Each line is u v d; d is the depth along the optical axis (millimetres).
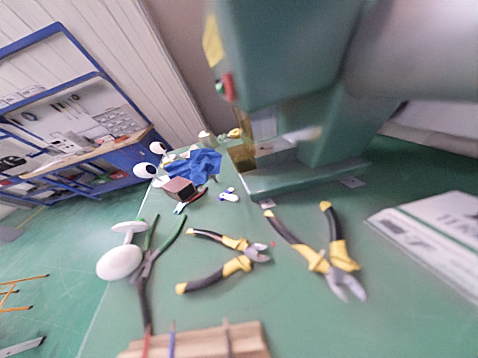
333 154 222
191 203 340
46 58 1172
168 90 1511
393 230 162
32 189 2075
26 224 2064
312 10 88
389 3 83
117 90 1393
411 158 261
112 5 1010
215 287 190
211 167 427
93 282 1004
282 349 134
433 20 70
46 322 878
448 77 76
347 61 114
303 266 180
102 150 1282
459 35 65
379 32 90
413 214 148
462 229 128
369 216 204
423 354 113
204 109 681
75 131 1670
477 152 240
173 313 180
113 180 2007
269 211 238
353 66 112
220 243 237
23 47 1078
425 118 200
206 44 160
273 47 100
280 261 192
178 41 474
